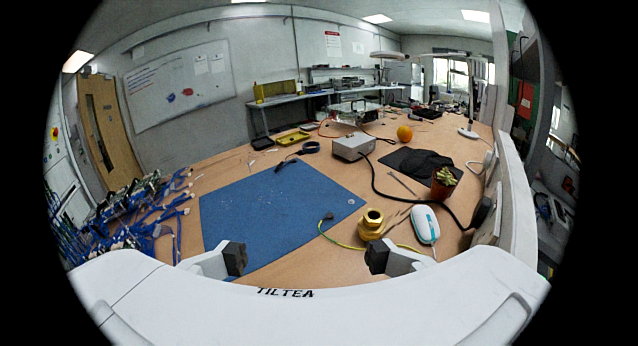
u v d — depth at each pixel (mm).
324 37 2704
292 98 2115
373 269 81
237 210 359
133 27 707
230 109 2358
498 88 564
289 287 204
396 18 2514
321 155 564
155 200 405
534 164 120
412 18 2284
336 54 3018
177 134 1977
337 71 3207
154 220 322
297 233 295
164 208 353
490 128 734
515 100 664
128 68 1050
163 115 1726
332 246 265
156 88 1502
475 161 409
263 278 217
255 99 2362
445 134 651
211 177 508
